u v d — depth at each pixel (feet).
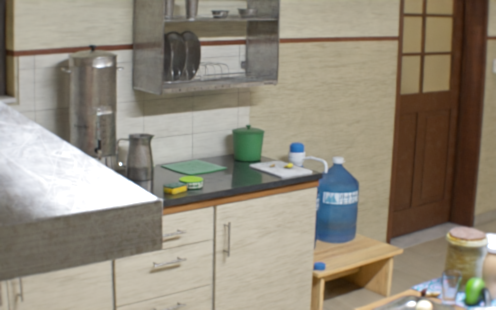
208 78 14.038
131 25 12.972
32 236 2.132
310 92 15.692
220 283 12.635
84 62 11.630
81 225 2.223
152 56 12.617
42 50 12.073
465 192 20.019
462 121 19.855
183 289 12.198
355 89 16.460
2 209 2.116
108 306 11.400
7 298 10.359
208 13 13.869
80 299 11.085
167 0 12.567
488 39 19.139
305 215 13.522
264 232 13.015
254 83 13.599
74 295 11.013
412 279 16.462
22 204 2.157
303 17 15.234
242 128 14.297
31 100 12.087
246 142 14.029
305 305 13.940
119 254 2.319
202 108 14.132
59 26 12.174
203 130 14.232
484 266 8.121
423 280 16.402
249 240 12.846
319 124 15.998
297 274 13.668
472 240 8.246
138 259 11.585
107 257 2.295
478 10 19.025
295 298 13.750
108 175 2.365
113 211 2.281
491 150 20.034
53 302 10.818
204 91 14.092
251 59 14.396
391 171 17.621
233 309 12.908
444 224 20.309
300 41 15.295
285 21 14.975
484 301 7.744
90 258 2.260
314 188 13.536
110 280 11.346
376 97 16.902
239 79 14.380
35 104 12.142
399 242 18.848
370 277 15.784
